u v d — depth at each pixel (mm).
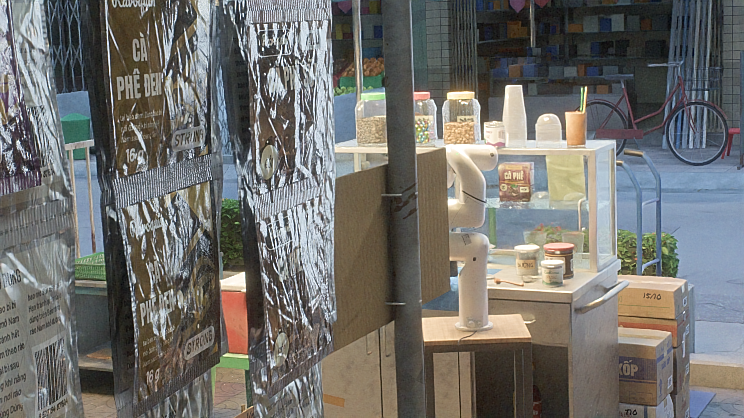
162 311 568
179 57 579
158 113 565
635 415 5440
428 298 994
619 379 5451
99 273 6623
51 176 524
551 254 4935
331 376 5206
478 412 5009
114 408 6498
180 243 589
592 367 5020
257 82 634
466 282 4378
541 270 5127
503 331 4366
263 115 640
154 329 561
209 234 617
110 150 535
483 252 4359
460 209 4368
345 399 5195
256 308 667
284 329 662
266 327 644
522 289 4807
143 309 552
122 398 568
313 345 704
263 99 639
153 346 561
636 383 5422
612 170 5221
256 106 634
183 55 582
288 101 662
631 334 5559
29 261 511
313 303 698
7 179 488
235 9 650
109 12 532
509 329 4390
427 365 4296
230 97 649
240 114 655
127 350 571
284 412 699
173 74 575
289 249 670
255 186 635
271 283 649
